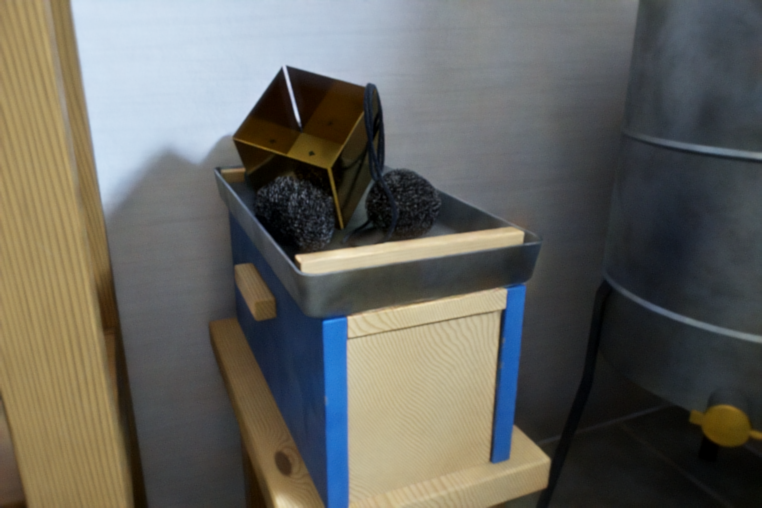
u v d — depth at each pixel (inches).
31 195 15.89
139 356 37.47
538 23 41.26
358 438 22.17
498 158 43.37
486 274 21.82
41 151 15.67
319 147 31.23
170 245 36.12
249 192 35.33
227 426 41.43
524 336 49.75
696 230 29.83
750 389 30.10
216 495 42.80
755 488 49.45
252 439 26.68
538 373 51.72
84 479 18.90
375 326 20.71
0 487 23.16
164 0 32.02
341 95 27.98
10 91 15.00
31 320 16.84
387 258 21.16
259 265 28.68
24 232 16.09
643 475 50.83
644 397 58.45
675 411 59.59
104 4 31.02
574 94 44.25
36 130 15.48
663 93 30.36
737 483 49.99
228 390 32.10
